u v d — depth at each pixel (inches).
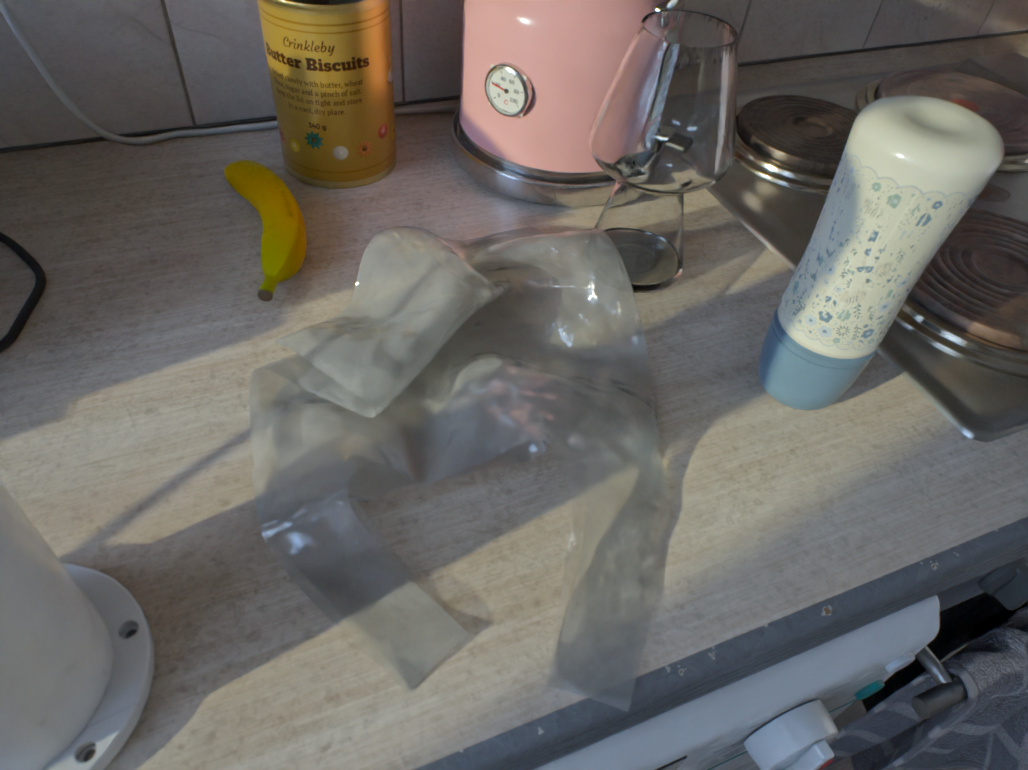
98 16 23.45
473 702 13.72
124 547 15.34
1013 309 21.78
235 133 27.14
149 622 14.29
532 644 14.58
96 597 14.13
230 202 24.11
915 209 14.32
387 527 16.15
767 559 16.33
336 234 23.35
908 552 16.74
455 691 13.83
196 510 16.08
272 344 19.76
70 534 15.45
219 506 16.19
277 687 13.63
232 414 18.00
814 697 18.31
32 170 24.52
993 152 13.78
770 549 16.52
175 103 26.20
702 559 16.20
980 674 23.54
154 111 26.12
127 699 12.90
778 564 16.27
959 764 30.84
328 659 14.06
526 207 25.23
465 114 25.39
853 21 35.64
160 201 23.86
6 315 19.75
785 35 34.65
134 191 24.13
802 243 24.77
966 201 14.30
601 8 21.21
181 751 12.77
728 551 16.40
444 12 27.66
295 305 20.90
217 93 26.54
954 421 19.60
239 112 27.32
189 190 24.41
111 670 13.20
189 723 13.09
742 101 31.85
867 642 18.05
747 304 22.49
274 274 20.65
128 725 12.70
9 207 23.03
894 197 14.32
